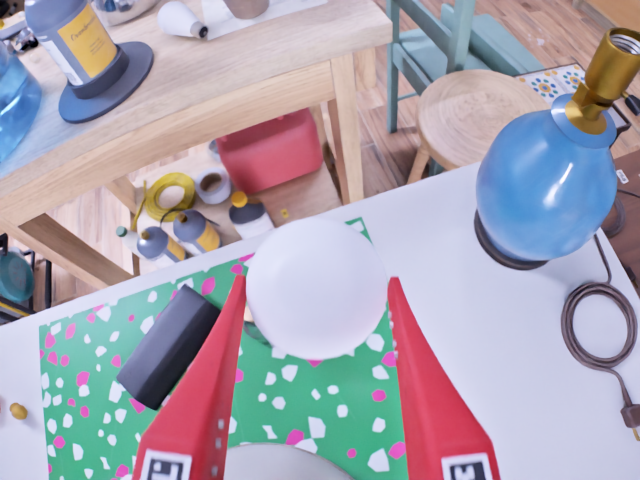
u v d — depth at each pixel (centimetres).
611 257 44.3
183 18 54.4
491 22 111.5
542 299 43.7
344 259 13.6
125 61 54.7
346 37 52.8
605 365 37.7
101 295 52.6
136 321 49.9
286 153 110.4
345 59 56.7
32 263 139.3
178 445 9.1
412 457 10.6
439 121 72.9
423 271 47.8
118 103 52.8
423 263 48.2
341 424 41.0
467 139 70.2
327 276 13.4
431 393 10.8
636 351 38.4
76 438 43.1
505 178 34.8
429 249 48.9
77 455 42.0
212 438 9.9
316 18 55.2
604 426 35.5
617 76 22.2
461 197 51.5
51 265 134.5
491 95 74.5
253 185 118.0
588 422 36.1
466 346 42.9
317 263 13.4
